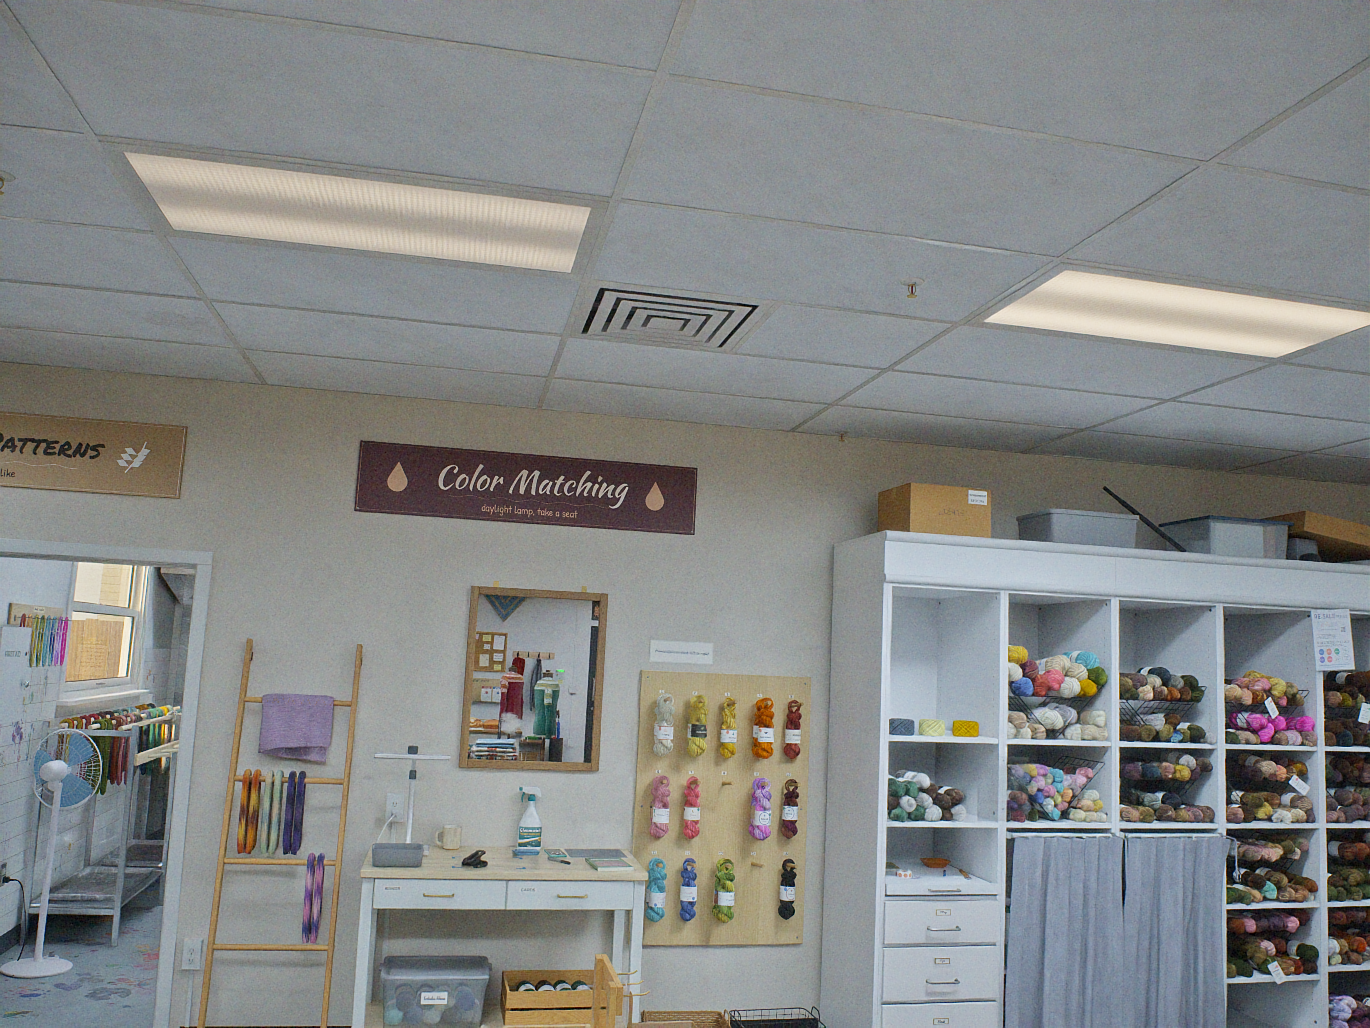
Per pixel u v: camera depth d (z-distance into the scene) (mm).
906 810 4508
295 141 2456
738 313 3528
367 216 2864
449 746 4791
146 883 6459
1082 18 1850
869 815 4565
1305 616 5091
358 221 2901
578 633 4956
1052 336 3625
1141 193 2517
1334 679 5238
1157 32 1877
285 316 3797
